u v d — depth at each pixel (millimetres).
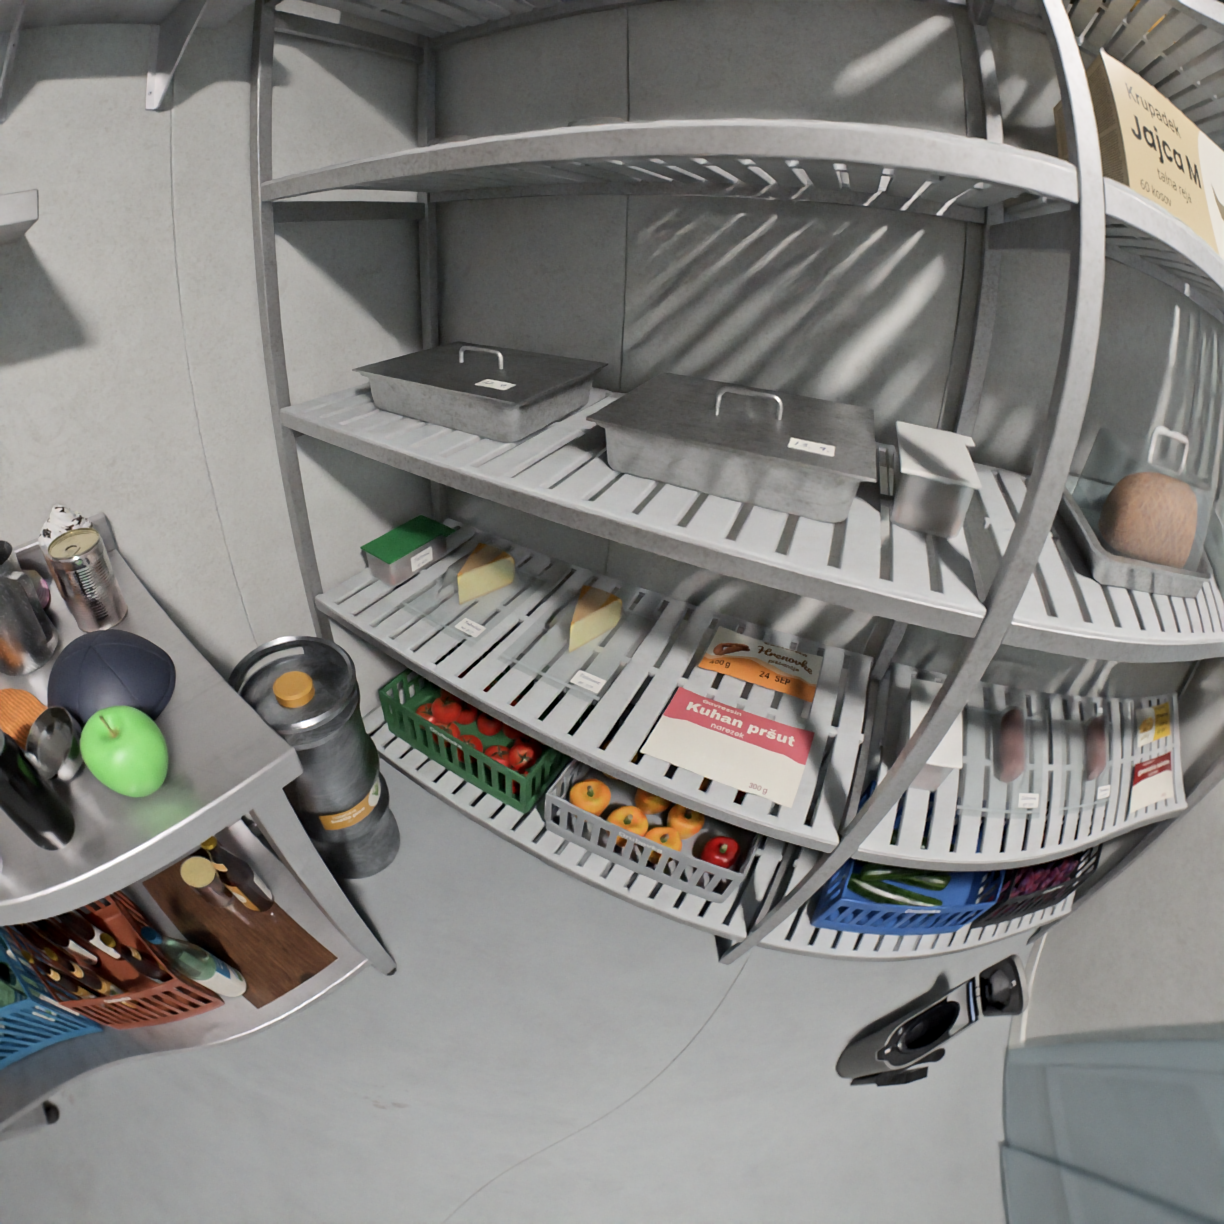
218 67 679
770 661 788
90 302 617
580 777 1006
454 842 1025
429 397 784
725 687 777
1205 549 233
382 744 1108
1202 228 122
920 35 522
